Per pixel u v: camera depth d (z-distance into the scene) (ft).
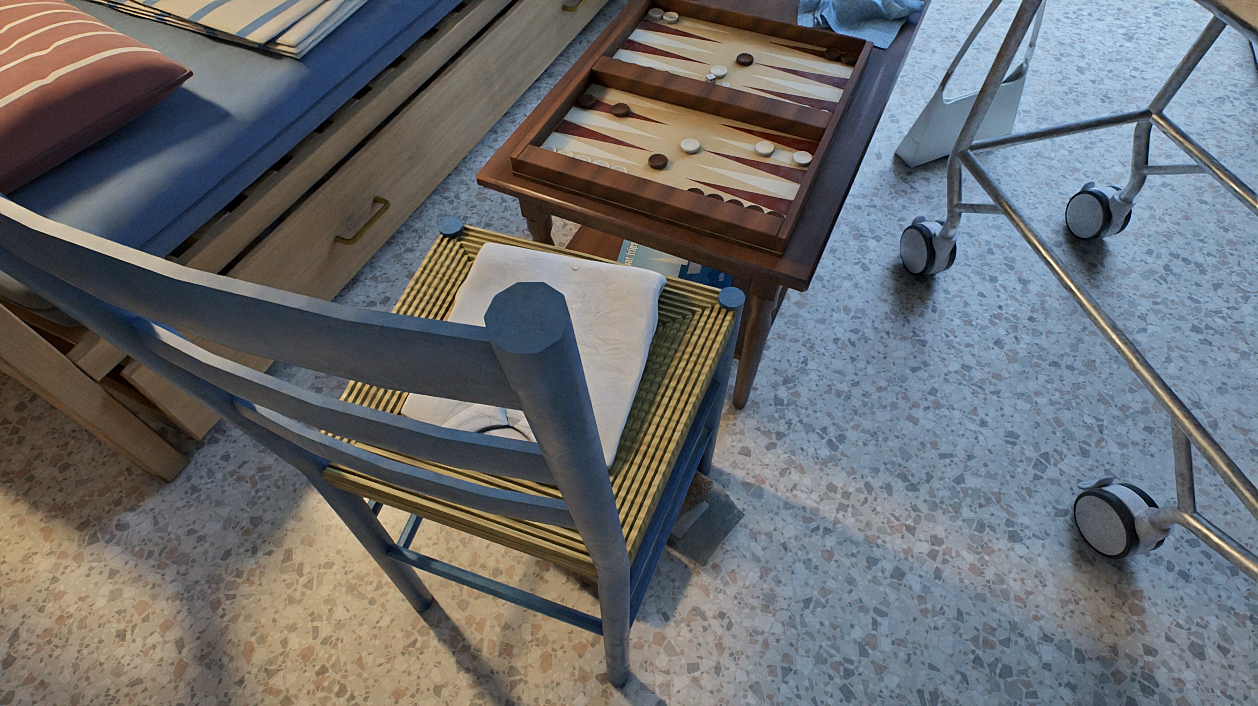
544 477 1.319
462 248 2.827
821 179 3.188
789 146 3.285
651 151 3.275
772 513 3.708
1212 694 3.197
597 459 1.186
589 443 1.094
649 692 3.213
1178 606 3.419
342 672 3.279
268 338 1.000
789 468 3.859
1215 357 4.260
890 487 3.788
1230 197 5.060
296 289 4.079
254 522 3.712
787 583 3.494
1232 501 3.728
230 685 3.255
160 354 1.474
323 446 1.702
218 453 3.952
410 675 3.267
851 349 4.323
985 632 3.353
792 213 2.898
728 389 4.162
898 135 5.519
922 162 5.278
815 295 4.579
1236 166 5.250
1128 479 3.804
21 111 3.036
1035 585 3.480
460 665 3.289
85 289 1.141
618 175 3.047
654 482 2.211
